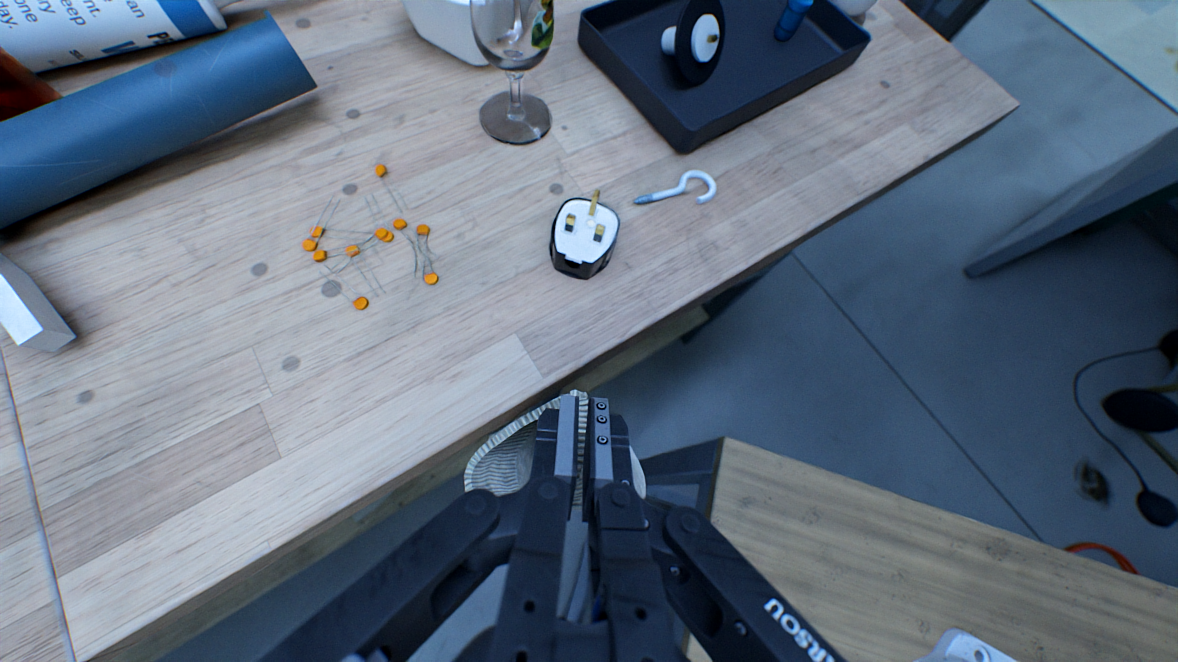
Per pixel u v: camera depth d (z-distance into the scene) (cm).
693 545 10.6
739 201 37.2
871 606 36.2
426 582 9.2
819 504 38.8
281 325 28.8
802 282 143.3
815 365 132.6
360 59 38.2
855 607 36.0
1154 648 37.5
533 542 10.2
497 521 10.8
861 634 35.3
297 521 24.8
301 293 29.8
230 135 33.8
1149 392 127.5
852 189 39.3
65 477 24.3
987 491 124.1
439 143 35.8
